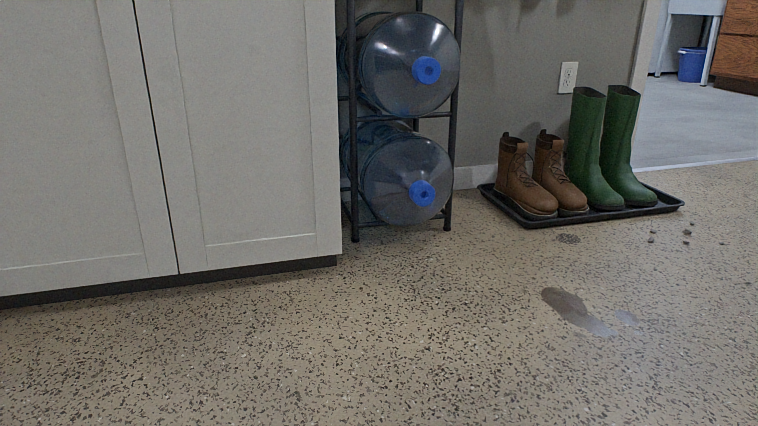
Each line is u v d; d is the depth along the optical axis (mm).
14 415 934
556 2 1833
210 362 1068
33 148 1078
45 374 1035
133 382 1013
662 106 3459
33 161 1087
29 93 1039
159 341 1132
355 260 1474
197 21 1071
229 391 990
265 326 1183
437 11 1734
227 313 1231
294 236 1300
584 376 1028
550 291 1319
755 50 3689
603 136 1941
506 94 1915
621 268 1430
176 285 1340
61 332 1163
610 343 1125
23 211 1118
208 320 1205
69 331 1166
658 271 1414
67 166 1108
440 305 1262
